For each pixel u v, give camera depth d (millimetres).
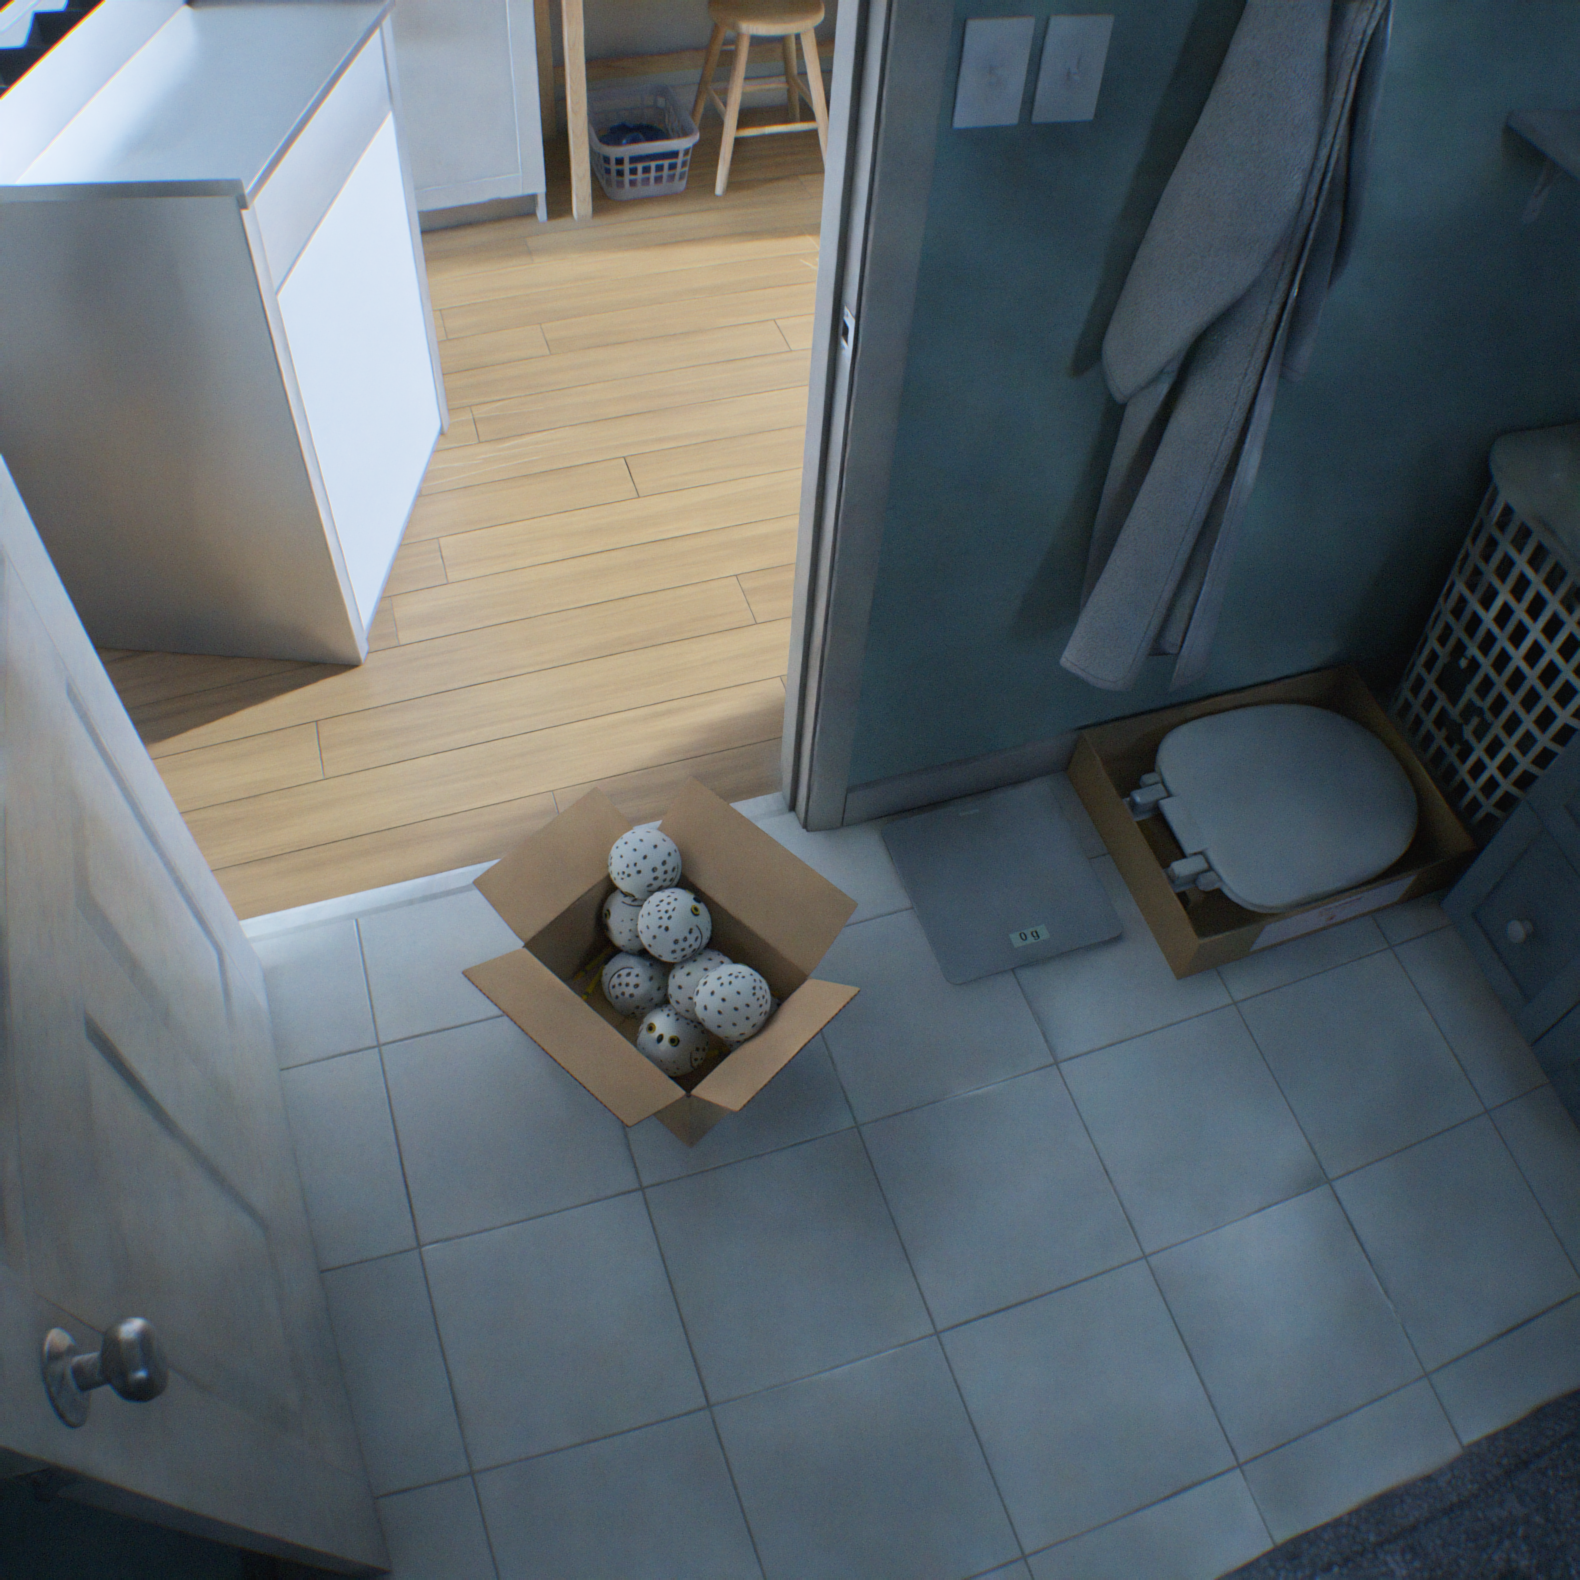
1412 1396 1609
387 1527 1457
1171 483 1511
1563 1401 1591
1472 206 1481
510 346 2831
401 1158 1750
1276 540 1913
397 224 2173
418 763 2147
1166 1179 1793
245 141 1613
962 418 1517
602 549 2463
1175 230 1274
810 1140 1806
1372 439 1793
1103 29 1150
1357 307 1567
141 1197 1007
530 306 2926
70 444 1868
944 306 1376
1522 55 1309
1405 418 1778
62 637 1216
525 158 2980
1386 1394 1612
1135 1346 1649
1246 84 1138
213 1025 1470
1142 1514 1516
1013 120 1207
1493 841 1822
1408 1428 1583
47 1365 696
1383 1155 1823
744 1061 1642
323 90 1720
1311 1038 1935
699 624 2362
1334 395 1690
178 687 2213
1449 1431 1579
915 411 1485
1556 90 1363
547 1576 1440
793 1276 1689
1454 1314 1679
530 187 3046
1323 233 1311
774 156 3410
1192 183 1233
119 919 1190
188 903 1541
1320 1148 1827
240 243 1586
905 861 2060
